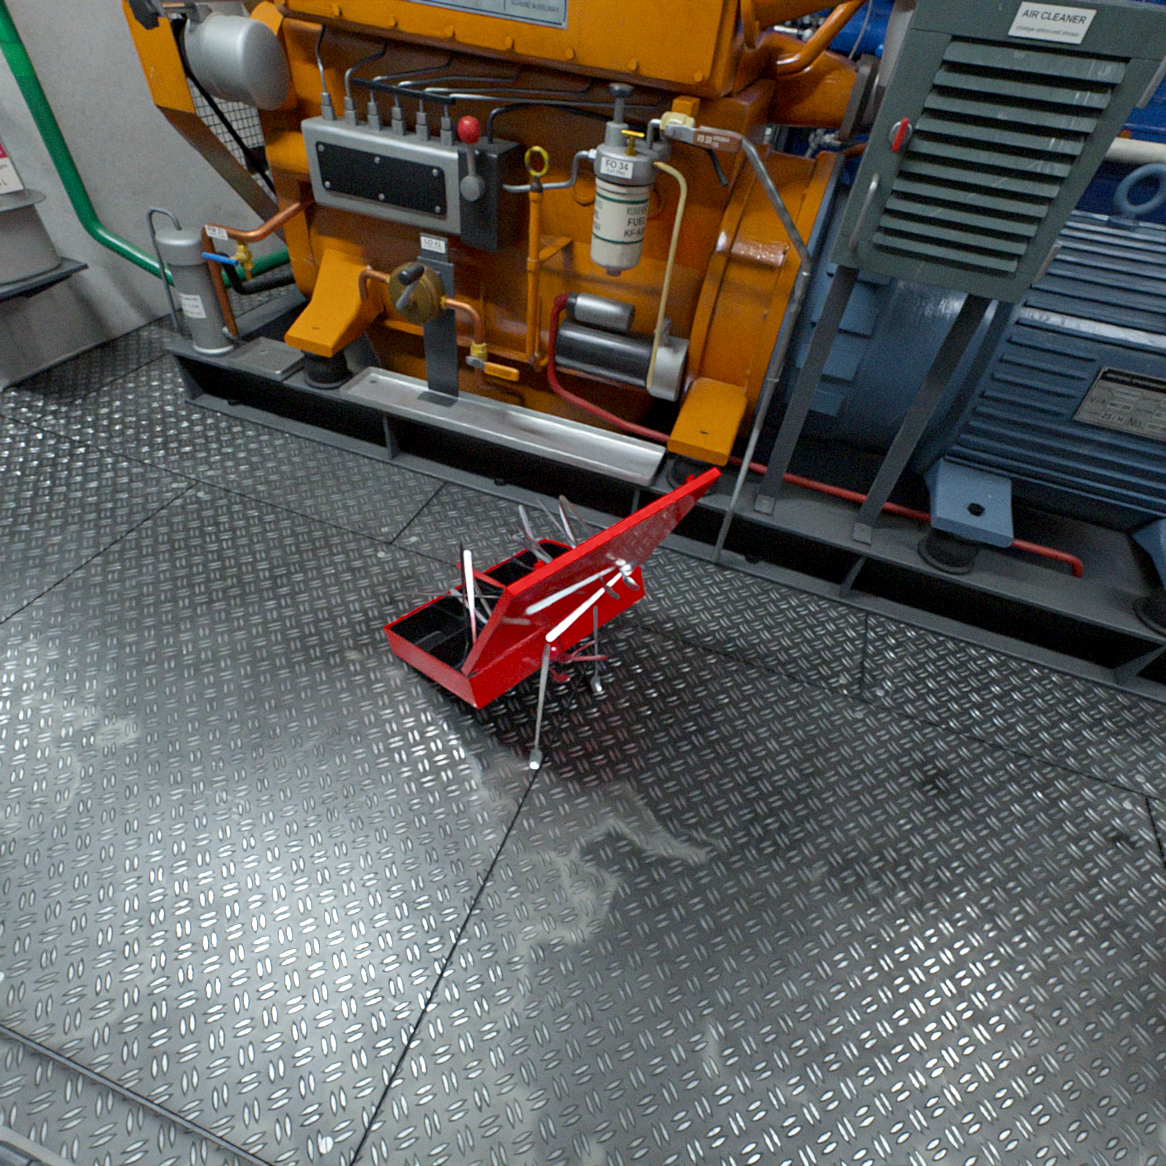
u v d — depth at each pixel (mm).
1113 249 1095
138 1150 696
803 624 1325
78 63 1563
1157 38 714
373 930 860
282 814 955
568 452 1387
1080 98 758
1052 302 1087
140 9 1043
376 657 1167
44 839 899
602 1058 787
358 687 1119
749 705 1173
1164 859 1044
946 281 921
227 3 1854
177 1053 753
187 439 1555
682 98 975
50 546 1275
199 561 1285
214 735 1031
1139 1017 880
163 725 1034
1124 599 1244
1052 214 835
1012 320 1101
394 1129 724
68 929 828
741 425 1332
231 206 2060
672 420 1570
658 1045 802
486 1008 812
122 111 1681
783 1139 751
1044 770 1137
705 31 927
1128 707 1257
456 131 1238
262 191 1406
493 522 1450
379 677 1138
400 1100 742
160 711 1051
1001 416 1159
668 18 932
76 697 1054
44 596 1189
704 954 879
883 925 928
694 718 1142
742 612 1332
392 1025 790
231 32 1118
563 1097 758
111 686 1074
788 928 913
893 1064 813
